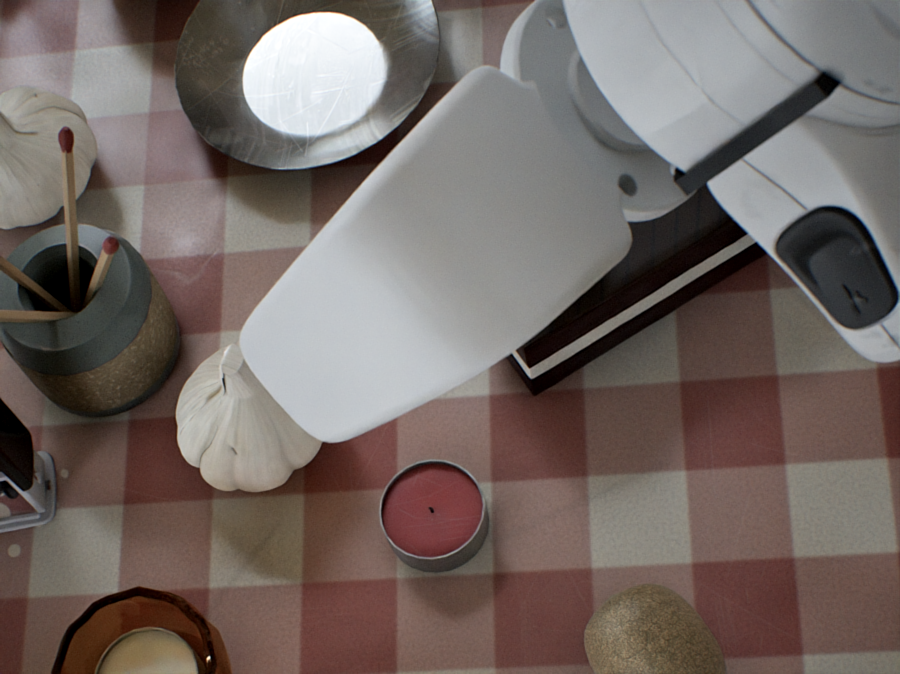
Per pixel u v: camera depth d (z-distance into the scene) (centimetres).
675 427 61.9
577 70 42.4
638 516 60.9
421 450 63.3
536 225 39.5
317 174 68.6
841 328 39.5
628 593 55.5
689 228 60.1
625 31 36.6
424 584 61.3
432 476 61.4
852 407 61.0
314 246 38.9
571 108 42.3
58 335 61.4
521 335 38.6
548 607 60.2
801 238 38.1
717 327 63.1
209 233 68.4
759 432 61.3
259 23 71.4
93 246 62.4
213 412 61.1
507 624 60.2
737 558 59.7
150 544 63.8
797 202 37.6
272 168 67.1
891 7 33.1
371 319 39.0
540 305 38.9
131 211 69.5
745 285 63.5
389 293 38.5
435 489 61.2
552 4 43.0
